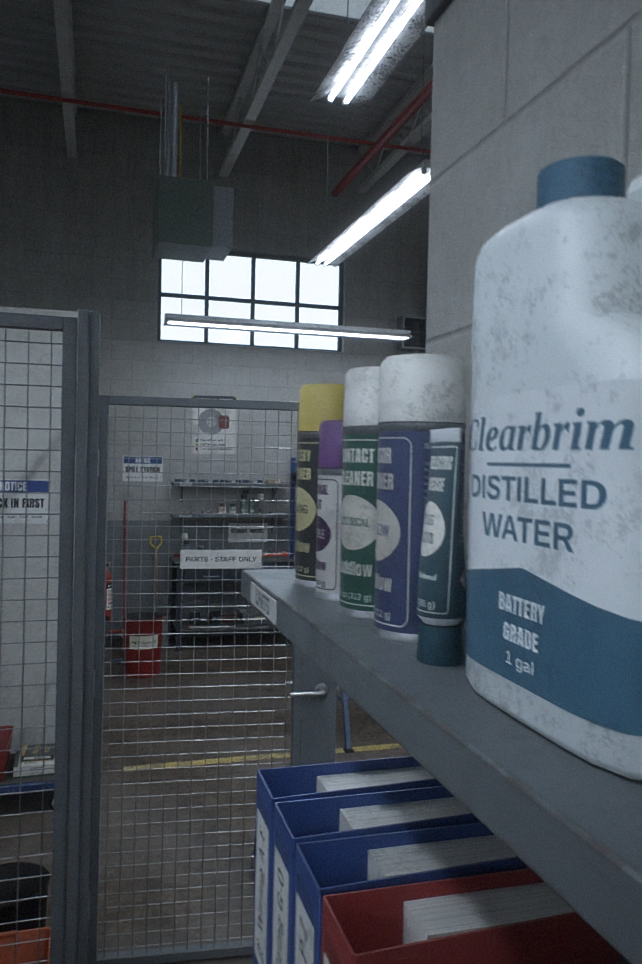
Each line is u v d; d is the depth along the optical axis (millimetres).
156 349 8188
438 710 414
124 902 3391
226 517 8153
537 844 308
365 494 650
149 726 5578
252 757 5038
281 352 8550
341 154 8693
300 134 7116
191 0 6049
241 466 8454
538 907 638
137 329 8132
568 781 326
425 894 647
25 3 6143
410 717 431
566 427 355
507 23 847
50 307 7898
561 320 366
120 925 3227
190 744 5245
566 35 740
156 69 7050
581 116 714
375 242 8820
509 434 403
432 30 6343
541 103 779
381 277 8847
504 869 688
